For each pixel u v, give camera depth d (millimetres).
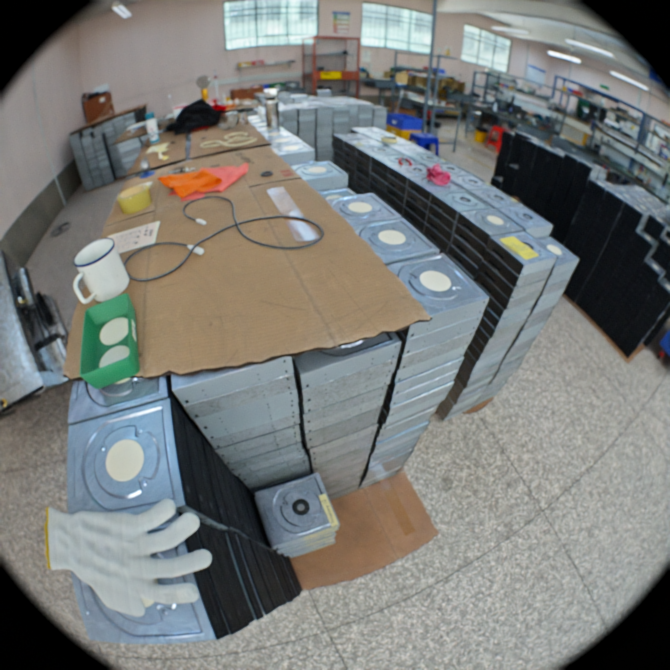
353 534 1062
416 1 4737
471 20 5307
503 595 843
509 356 1174
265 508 692
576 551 908
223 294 510
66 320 1820
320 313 481
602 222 1580
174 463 320
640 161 2910
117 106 4461
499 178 2927
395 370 565
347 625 815
